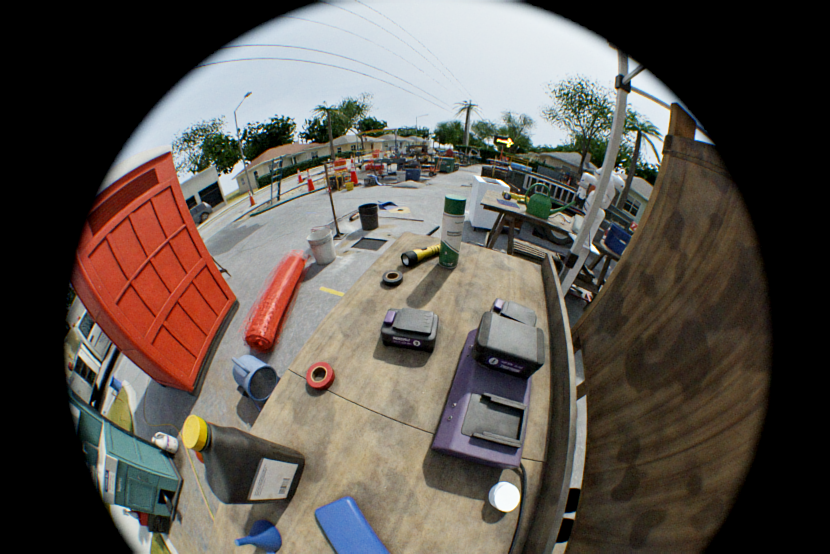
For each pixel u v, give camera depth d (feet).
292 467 0.853
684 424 0.393
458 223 1.704
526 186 8.015
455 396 1.127
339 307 1.775
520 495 0.906
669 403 0.577
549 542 0.551
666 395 0.624
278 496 0.709
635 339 1.084
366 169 25.356
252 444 0.600
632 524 0.401
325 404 1.245
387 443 1.120
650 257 0.883
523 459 1.043
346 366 1.422
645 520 0.326
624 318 1.275
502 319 1.109
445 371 1.417
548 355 1.502
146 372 2.555
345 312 1.737
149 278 1.675
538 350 0.986
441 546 0.747
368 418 1.208
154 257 1.686
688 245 0.406
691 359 0.450
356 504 0.866
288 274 5.349
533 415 1.213
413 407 1.261
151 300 1.868
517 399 1.038
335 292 6.120
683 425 0.399
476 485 0.969
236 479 0.463
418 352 1.506
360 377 1.375
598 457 1.110
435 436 1.115
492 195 5.347
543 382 1.359
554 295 1.732
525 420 0.923
